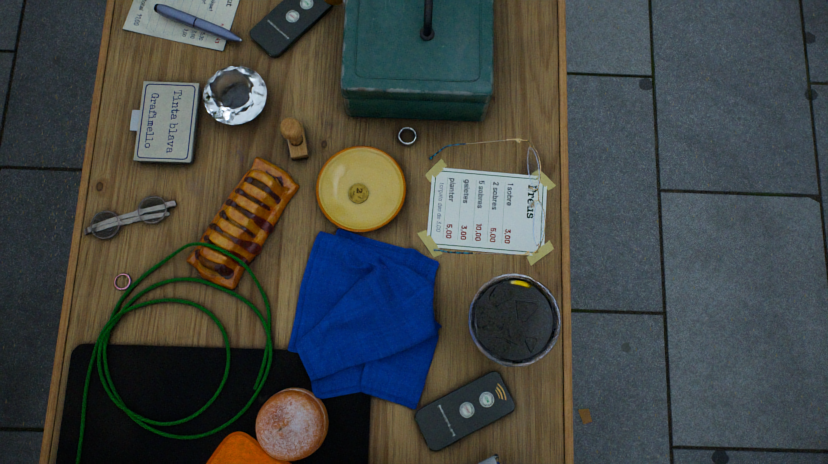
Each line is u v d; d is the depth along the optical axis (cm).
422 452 78.5
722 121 168.2
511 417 79.7
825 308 158.6
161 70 88.0
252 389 79.2
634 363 154.6
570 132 166.4
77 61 166.8
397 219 84.5
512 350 69.7
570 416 79.9
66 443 77.3
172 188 84.6
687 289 158.7
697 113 168.5
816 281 159.9
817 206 164.0
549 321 70.4
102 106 86.7
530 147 84.3
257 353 80.1
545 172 86.4
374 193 84.7
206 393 78.9
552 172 86.5
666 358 155.2
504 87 88.8
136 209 83.9
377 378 78.9
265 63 88.6
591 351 154.9
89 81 165.7
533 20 91.1
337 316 79.9
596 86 169.3
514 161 86.6
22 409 148.5
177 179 84.8
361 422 78.7
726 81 170.6
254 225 81.4
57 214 158.3
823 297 159.1
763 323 157.4
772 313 158.0
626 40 172.3
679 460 150.2
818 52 173.1
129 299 81.4
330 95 87.9
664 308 157.7
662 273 159.5
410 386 79.2
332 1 83.0
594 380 153.5
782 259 160.9
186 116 85.3
